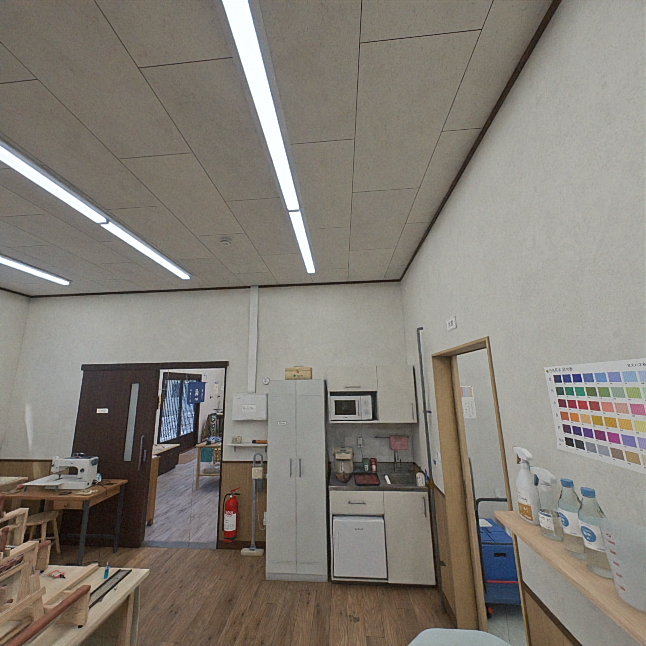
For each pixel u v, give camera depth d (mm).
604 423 879
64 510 3487
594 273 898
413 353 3194
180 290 3978
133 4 1006
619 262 817
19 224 2350
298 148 1634
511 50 1165
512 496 1382
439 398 2429
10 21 1048
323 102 1368
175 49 1143
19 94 1309
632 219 777
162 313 3946
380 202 2136
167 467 6193
